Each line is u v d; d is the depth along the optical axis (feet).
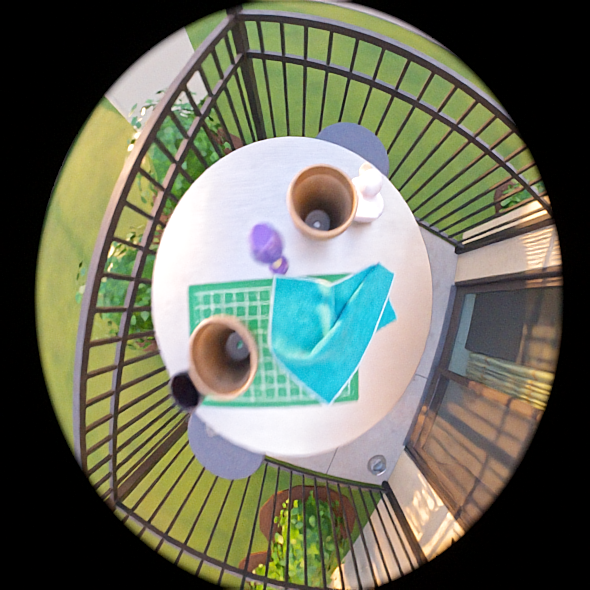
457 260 4.611
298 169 1.177
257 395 1.119
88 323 1.234
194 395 0.983
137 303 3.046
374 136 2.187
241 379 0.894
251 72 2.185
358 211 1.035
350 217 0.833
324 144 1.183
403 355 1.132
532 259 2.310
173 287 1.154
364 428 1.117
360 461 4.435
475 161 2.101
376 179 0.886
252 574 1.656
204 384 0.817
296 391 1.119
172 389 0.868
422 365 4.518
